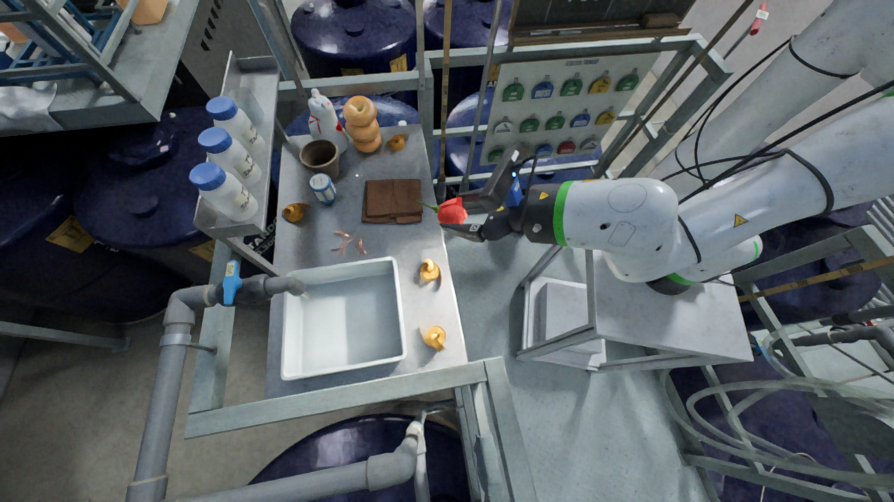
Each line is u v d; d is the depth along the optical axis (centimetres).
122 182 262.5
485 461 77.6
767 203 39.6
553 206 42.7
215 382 54.2
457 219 60.0
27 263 276.0
